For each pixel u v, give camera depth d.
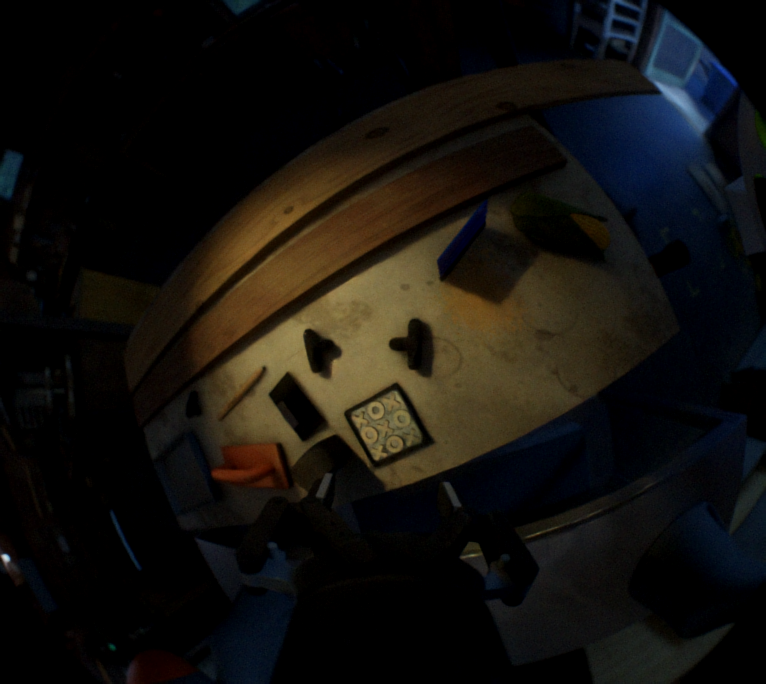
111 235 2.030
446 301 0.334
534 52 1.011
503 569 0.092
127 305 1.343
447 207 0.318
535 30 0.971
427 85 0.371
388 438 0.342
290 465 0.388
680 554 0.149
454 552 0.114
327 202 0.375
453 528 0.114
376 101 1.342
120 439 1.426
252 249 0.404
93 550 1.744
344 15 0.225
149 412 0.495
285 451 0.391
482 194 0.310
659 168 0.814
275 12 0.664
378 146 0.350
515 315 0.310
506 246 0.315
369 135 0.356
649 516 0.230
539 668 0.463
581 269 0.286
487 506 0.862
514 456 0.849
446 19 0.205
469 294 0.326
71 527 1.554
